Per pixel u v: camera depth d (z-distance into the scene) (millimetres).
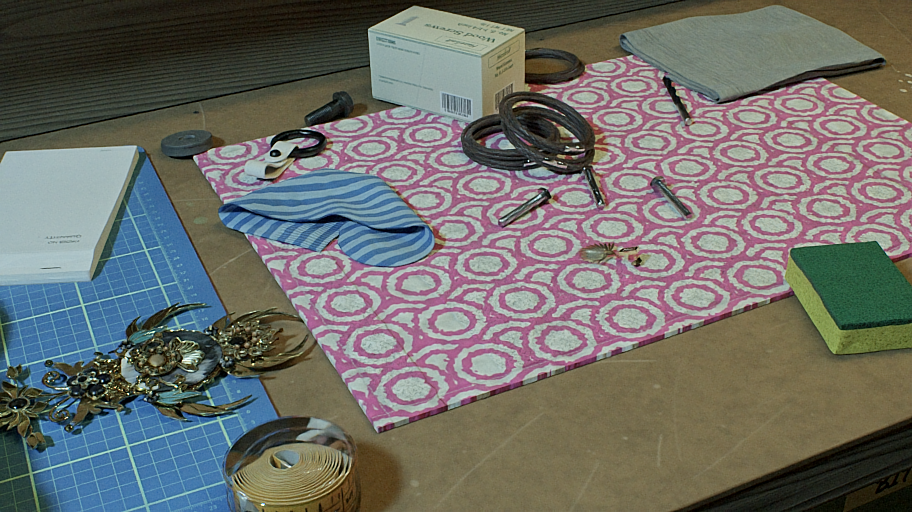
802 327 723
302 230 822
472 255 795
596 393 673
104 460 630
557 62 1085
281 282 772
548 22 1151
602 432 644
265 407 665
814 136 935
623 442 637
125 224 844
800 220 825
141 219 850
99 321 741
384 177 893
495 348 705
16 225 826
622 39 1107
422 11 1015
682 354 702
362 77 1066
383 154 926
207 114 1007
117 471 622
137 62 988
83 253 790
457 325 726
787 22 1120
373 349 707
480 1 1107
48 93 967
